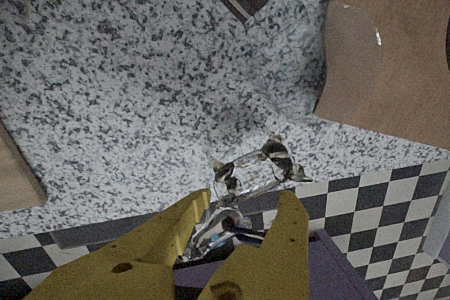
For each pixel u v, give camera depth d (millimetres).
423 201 1591
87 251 1325
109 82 146
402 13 154
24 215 178
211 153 180
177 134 168
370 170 214
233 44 147
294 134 184
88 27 131
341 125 187
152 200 191
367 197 1487
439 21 160
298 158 195
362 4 147
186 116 163
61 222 186
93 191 178
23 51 132
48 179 168
